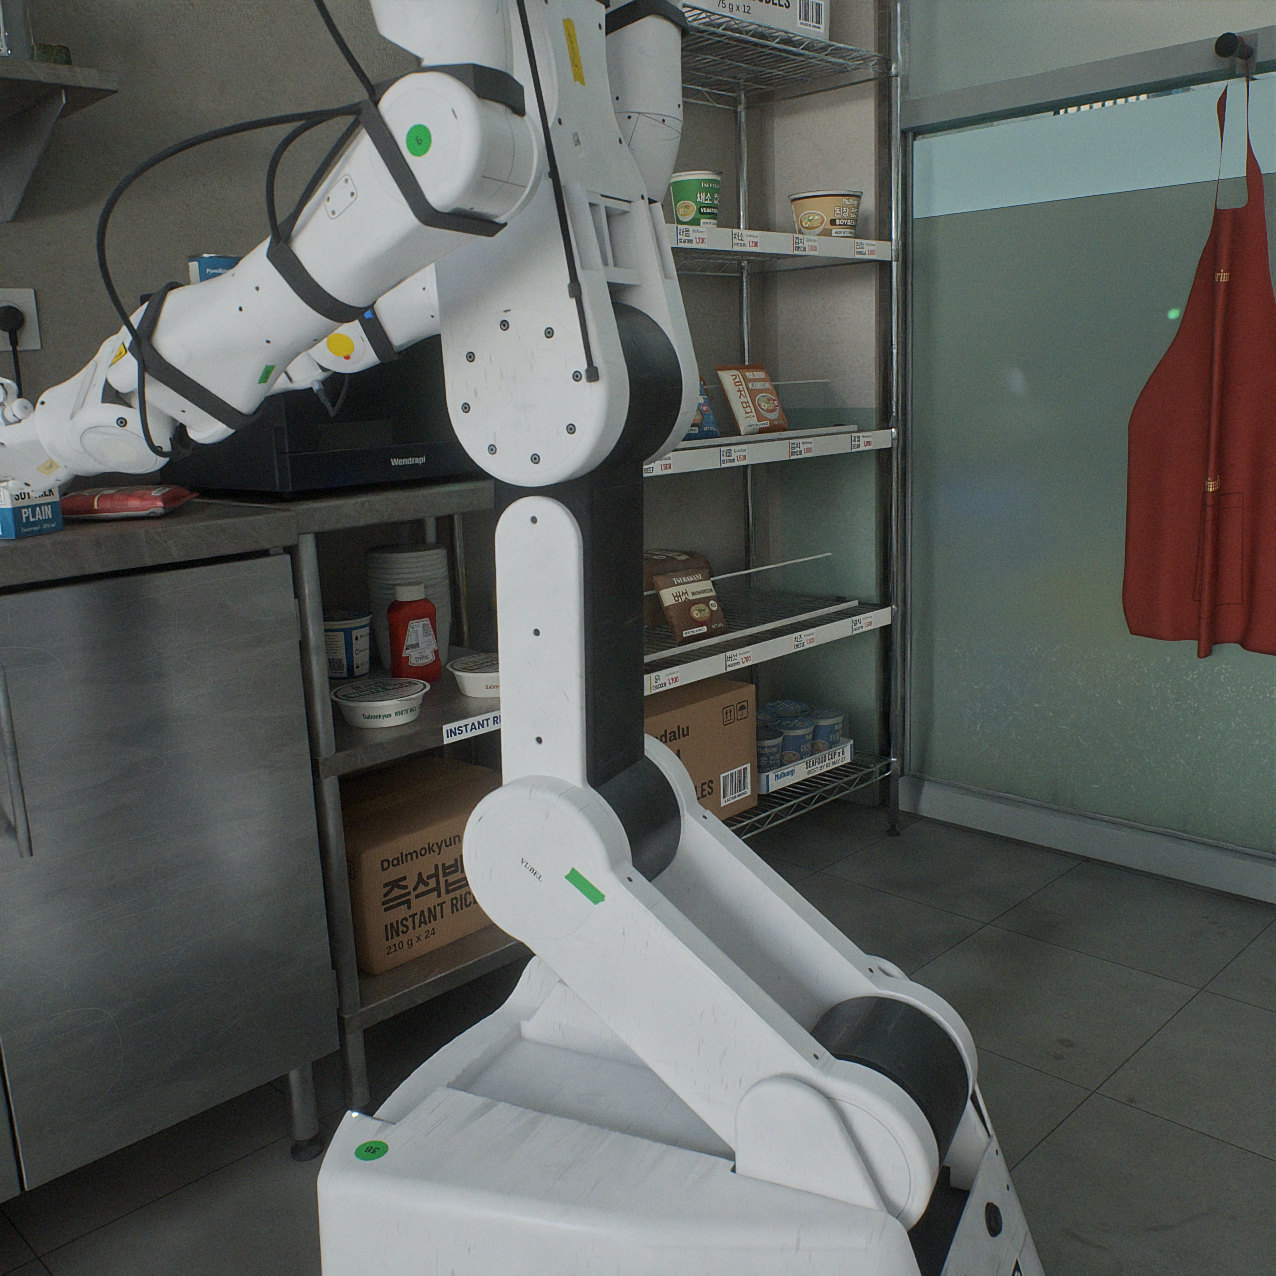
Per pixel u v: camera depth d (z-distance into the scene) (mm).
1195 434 2311
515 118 834
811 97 2767
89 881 1397
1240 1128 1685
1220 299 2105
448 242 863
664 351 1091
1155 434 2368
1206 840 2477
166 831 1455
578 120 1028
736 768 2445
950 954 2227
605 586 1099
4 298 1772
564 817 1083
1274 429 2201
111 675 1387
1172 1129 1691
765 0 2244
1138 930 2286
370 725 1783
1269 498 2226
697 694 2401
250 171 2021
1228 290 2182
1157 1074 1823
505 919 1136
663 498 2801
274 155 816
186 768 1464
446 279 1025
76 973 1398
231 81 1979
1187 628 2403
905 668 2921
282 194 2065
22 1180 1387
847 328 2809
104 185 1860
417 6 785
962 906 2421
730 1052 1056
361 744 1709
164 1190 1650
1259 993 2040
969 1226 1097
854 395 2827
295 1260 1507
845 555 2925
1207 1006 2007
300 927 1601
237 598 1484
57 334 1839
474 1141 1106
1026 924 2332
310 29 2063
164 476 1881
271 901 1566
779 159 2858
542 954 1125
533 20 990
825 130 2756
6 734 1268
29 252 1797
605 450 1029
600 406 989
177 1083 1503
